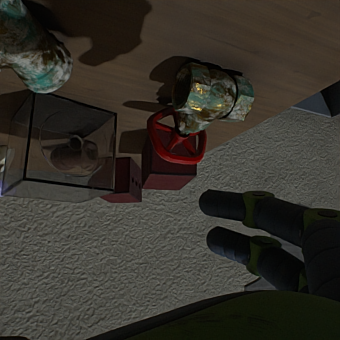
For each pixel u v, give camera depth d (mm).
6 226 477
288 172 770
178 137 261
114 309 516
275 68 224
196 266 600
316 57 212
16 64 165
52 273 489
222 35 190
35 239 490
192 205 628
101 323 502
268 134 771
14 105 277
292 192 759
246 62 217
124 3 165
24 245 481
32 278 475
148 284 551
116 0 163
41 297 474
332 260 79
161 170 319
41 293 476
